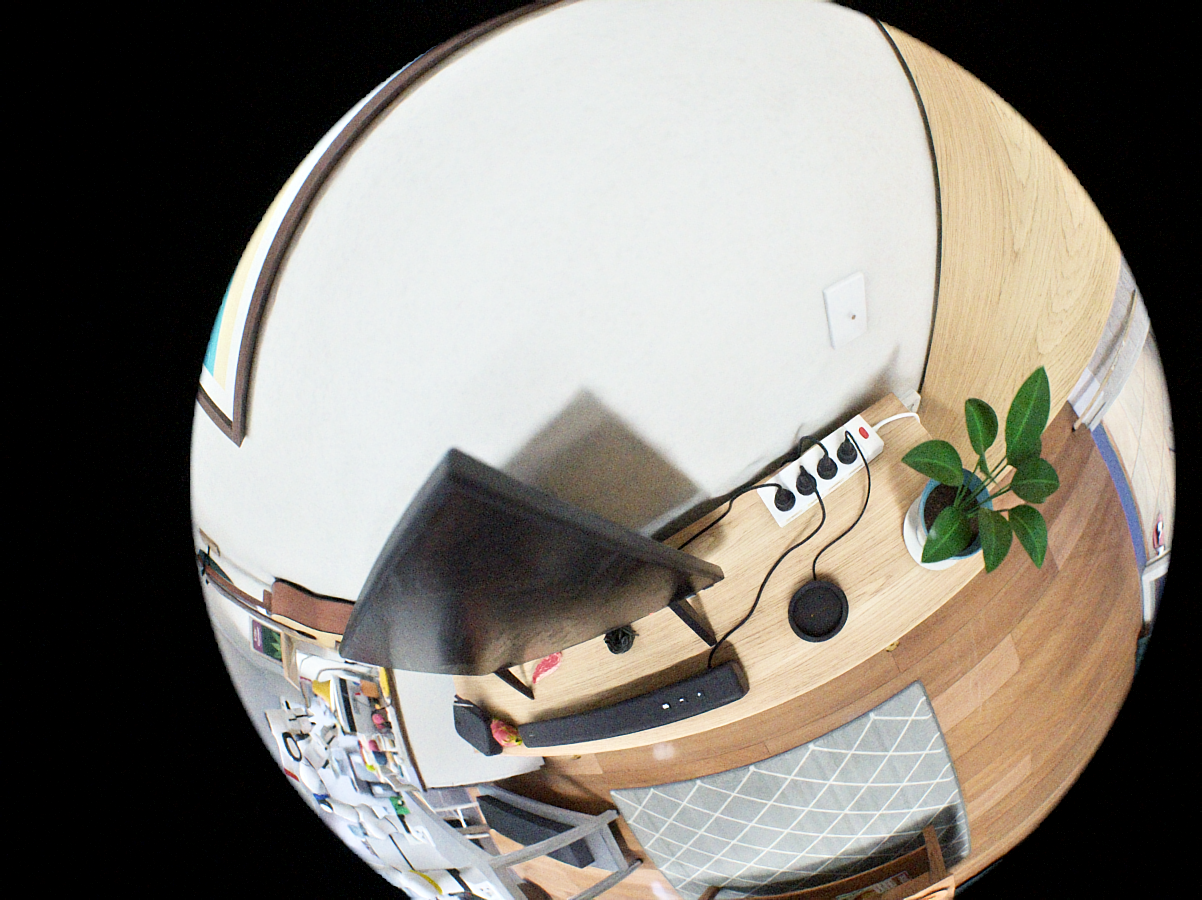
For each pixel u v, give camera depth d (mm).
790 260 303
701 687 470
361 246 104
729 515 624
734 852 592
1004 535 189
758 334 383
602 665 619
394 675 708
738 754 813
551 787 990
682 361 377
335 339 145
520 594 276
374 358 192
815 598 489
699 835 682
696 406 448
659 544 336
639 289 282
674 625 589
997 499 717
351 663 589
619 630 608
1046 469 159
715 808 731
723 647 535
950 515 253
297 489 200
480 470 159
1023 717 344
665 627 595
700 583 455
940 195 223
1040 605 494
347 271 110
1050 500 575
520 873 676
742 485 689
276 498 170
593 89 96
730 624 546
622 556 282
